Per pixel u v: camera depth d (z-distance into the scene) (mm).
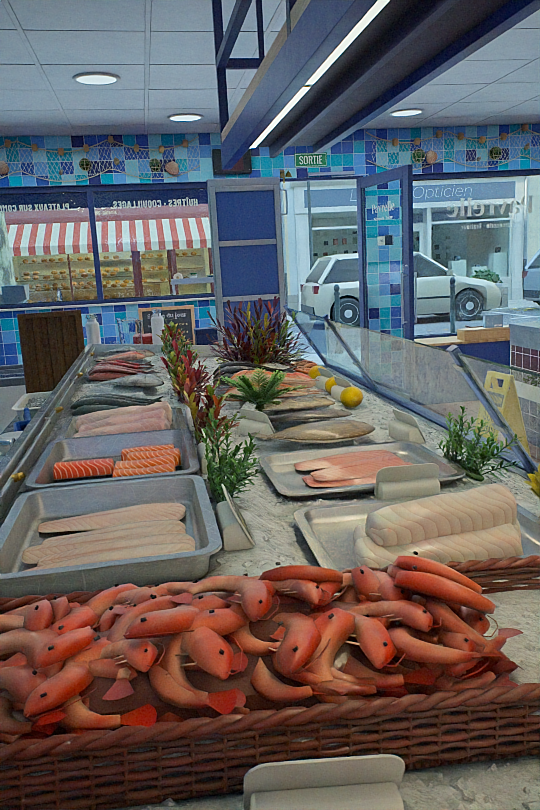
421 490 1148
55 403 1767
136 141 6362
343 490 1184
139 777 497
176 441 1425
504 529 927
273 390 1771
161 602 613
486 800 501
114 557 854
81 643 578
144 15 3417
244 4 2361
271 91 1953
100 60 4102
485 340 6823
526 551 951
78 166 6318
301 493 1173
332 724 521
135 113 5518
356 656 583
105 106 5239
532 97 5756
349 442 1511
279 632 591
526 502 1145
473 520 923
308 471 1359
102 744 485
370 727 524
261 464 1353
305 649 546
